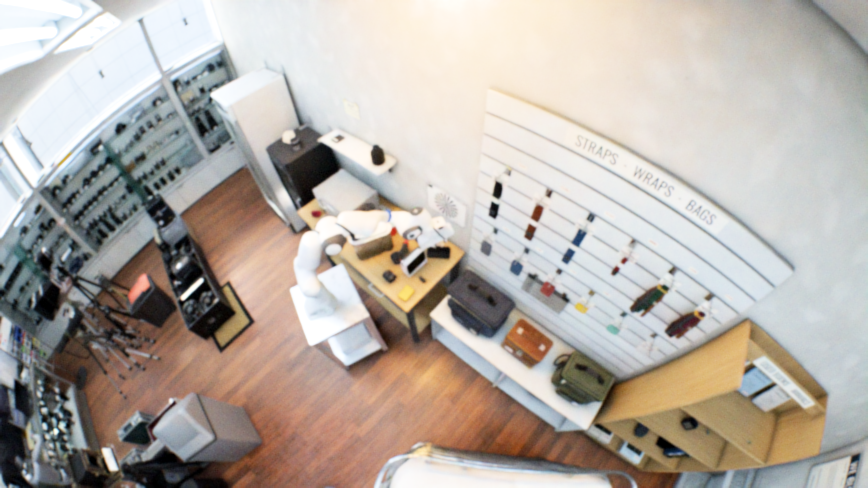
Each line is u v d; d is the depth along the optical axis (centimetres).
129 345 201.9
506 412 199.2
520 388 200.1
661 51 53.4
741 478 90.6
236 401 197.9
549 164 103.1
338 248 127.8
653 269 94.9
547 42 74.2
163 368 206.0
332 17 124.9
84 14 31.6
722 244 68.6
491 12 78.2
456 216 170.6
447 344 222.9
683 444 101.0
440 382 215.2
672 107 60.7
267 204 333.0
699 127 57.9
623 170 82.2
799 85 28.6
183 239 270.4
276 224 313.2
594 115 80.1
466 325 178.1
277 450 177.5
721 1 33.1
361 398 207.3
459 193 155.6
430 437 189.9
